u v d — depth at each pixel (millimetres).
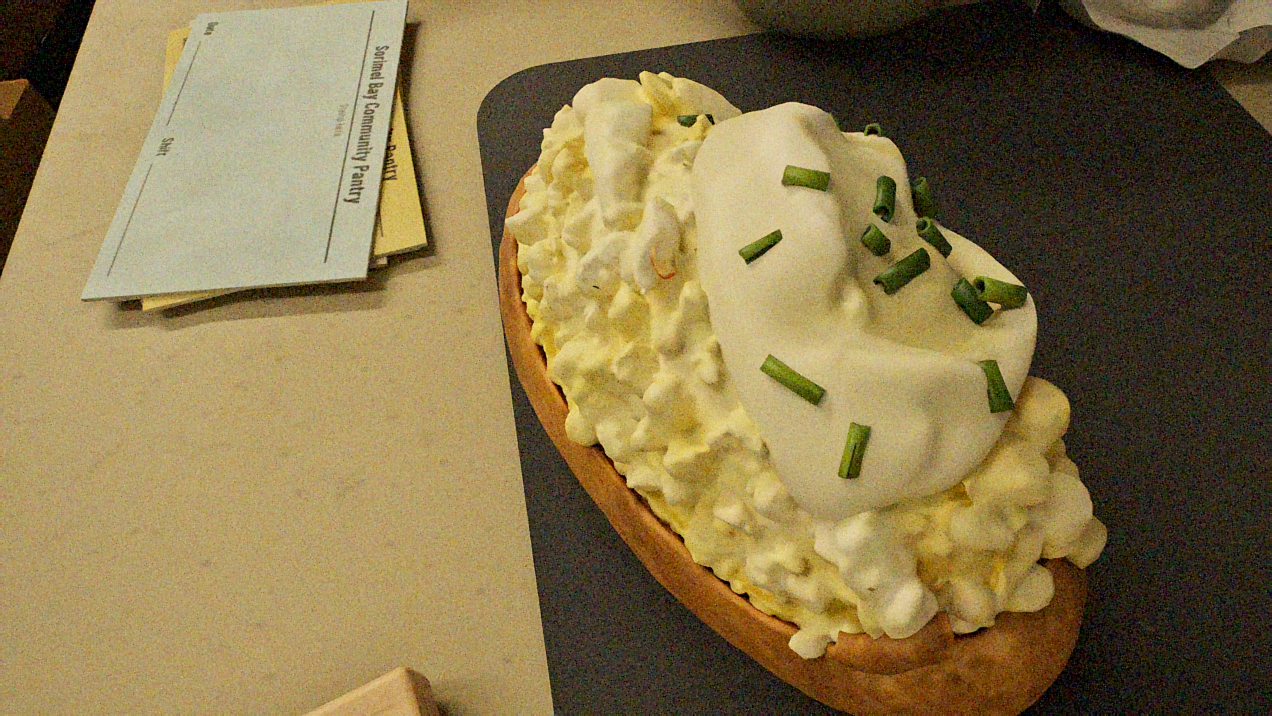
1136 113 218
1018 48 235
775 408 86
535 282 122
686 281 98
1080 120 216
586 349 110
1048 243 191
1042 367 171
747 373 88
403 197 203
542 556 149
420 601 148
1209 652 136
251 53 237
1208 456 158
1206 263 186
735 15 253
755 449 88
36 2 1083
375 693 122
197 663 142
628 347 100
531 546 150
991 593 91
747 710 133
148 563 153
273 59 235
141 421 171
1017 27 241
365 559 153
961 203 199
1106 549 147
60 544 156
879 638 90
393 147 214
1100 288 183
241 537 156
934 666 97
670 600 144
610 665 137
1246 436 160
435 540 155
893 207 92
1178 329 176
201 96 226
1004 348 87
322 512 158
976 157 209
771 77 229
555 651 139
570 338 117
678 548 109
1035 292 182
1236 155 207
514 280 136
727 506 97
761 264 90
